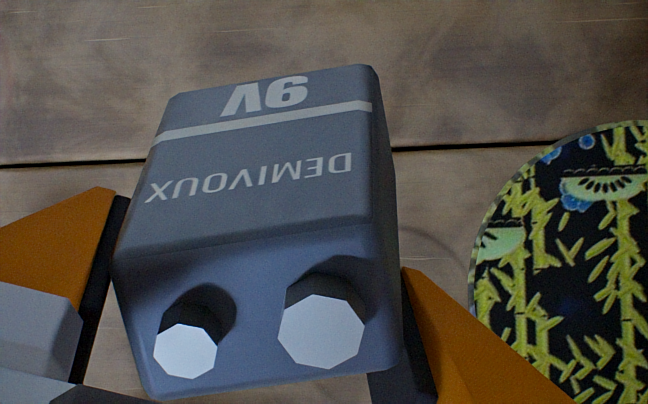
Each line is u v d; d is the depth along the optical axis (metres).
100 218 0.131
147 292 0.120
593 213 0.286
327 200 0.121
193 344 0.118
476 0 0.453
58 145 0.477
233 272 0.119
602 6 0.444
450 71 0.452
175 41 0.473
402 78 0.455
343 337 0.117
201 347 0.118
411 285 0.142
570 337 0.284
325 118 0.140
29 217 0.123
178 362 0.118
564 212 0.287
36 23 0.484
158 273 0.119
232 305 0.120
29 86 0.482
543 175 0.289
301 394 0.449
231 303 0.120
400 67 0.455
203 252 0.118
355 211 0.118
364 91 0.146
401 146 0.454
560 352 0.284
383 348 0.122
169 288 0.120
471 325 0.132
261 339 0.122
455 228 0.445
